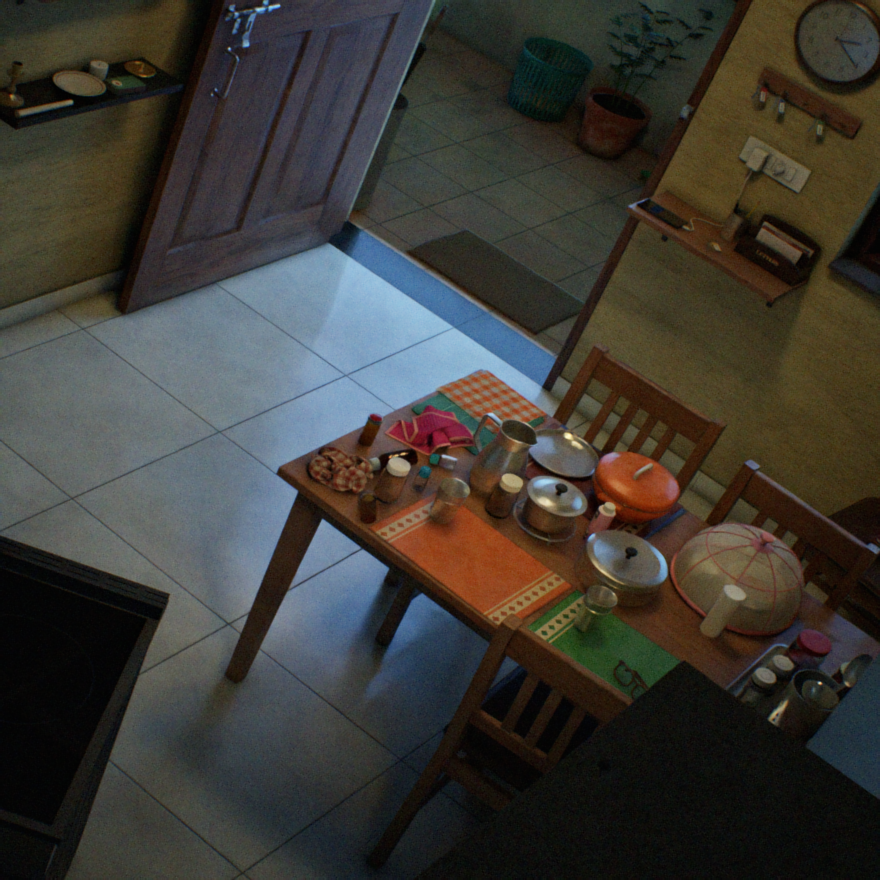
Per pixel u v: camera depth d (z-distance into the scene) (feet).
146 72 15.856
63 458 15.968
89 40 15.332
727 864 3.704
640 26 24.923
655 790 3.821
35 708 9.641
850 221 16.630
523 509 13.244
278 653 14.851
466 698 12.125
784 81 16.430
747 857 3.740
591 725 13.177
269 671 14.644
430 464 13.526
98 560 15.045
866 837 3.908
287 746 14.026
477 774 12.572
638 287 18.324
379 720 14.595
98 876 12.390
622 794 3.778
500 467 13.196
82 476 15.855
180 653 14.475
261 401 17.649
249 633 14.047
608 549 12.987
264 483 16.621
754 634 13.068
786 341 17.532
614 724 3.952
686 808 3.805
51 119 14.762
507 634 11.544
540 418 14.508
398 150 23.085
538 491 13.119
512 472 13.224
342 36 17.738
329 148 19.097
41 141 15.780
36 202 16.348
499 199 22.869
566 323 20.837
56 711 9.674
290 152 18.523
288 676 14.668
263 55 16.853
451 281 20.763
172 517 15.808
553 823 3.644
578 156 24.737
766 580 13.539
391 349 19.172
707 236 17.135
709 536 13.259
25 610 10.219
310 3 16.848
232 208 18.351
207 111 16.737
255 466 16.783
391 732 14.527
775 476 18.196
